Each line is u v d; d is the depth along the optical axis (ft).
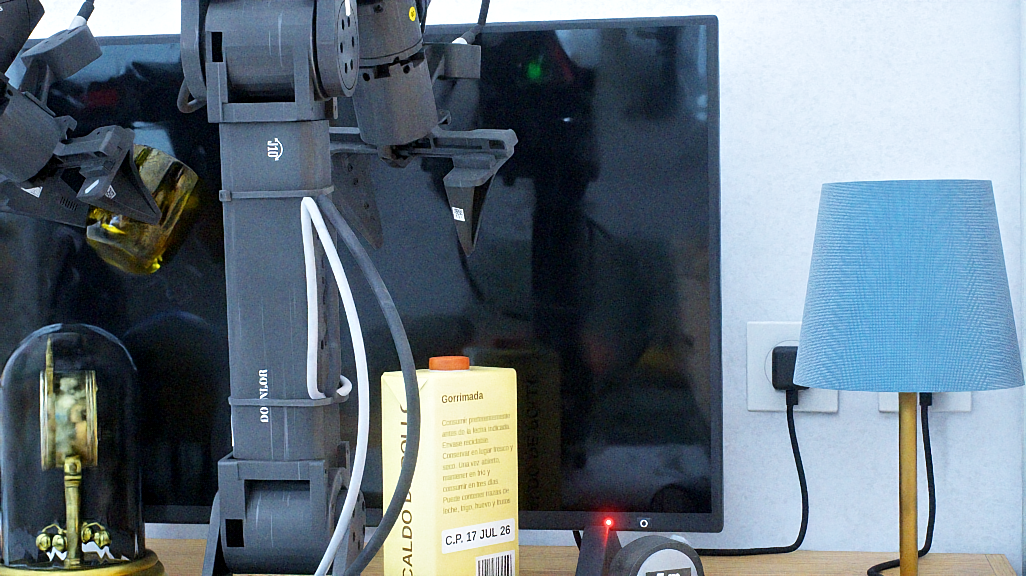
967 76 5.165
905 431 4.230
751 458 5.309
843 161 5.236
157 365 4.956
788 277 5.274
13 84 5.009
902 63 5.197
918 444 5.220
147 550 4.685
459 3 5.429
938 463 5.212
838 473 5.265
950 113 5.177
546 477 4.768
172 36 4.924
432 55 4.136
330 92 3.040
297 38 2.977
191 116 4.918
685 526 4.706
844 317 4.072
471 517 4.282
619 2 5.341
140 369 4.966
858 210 4.082
